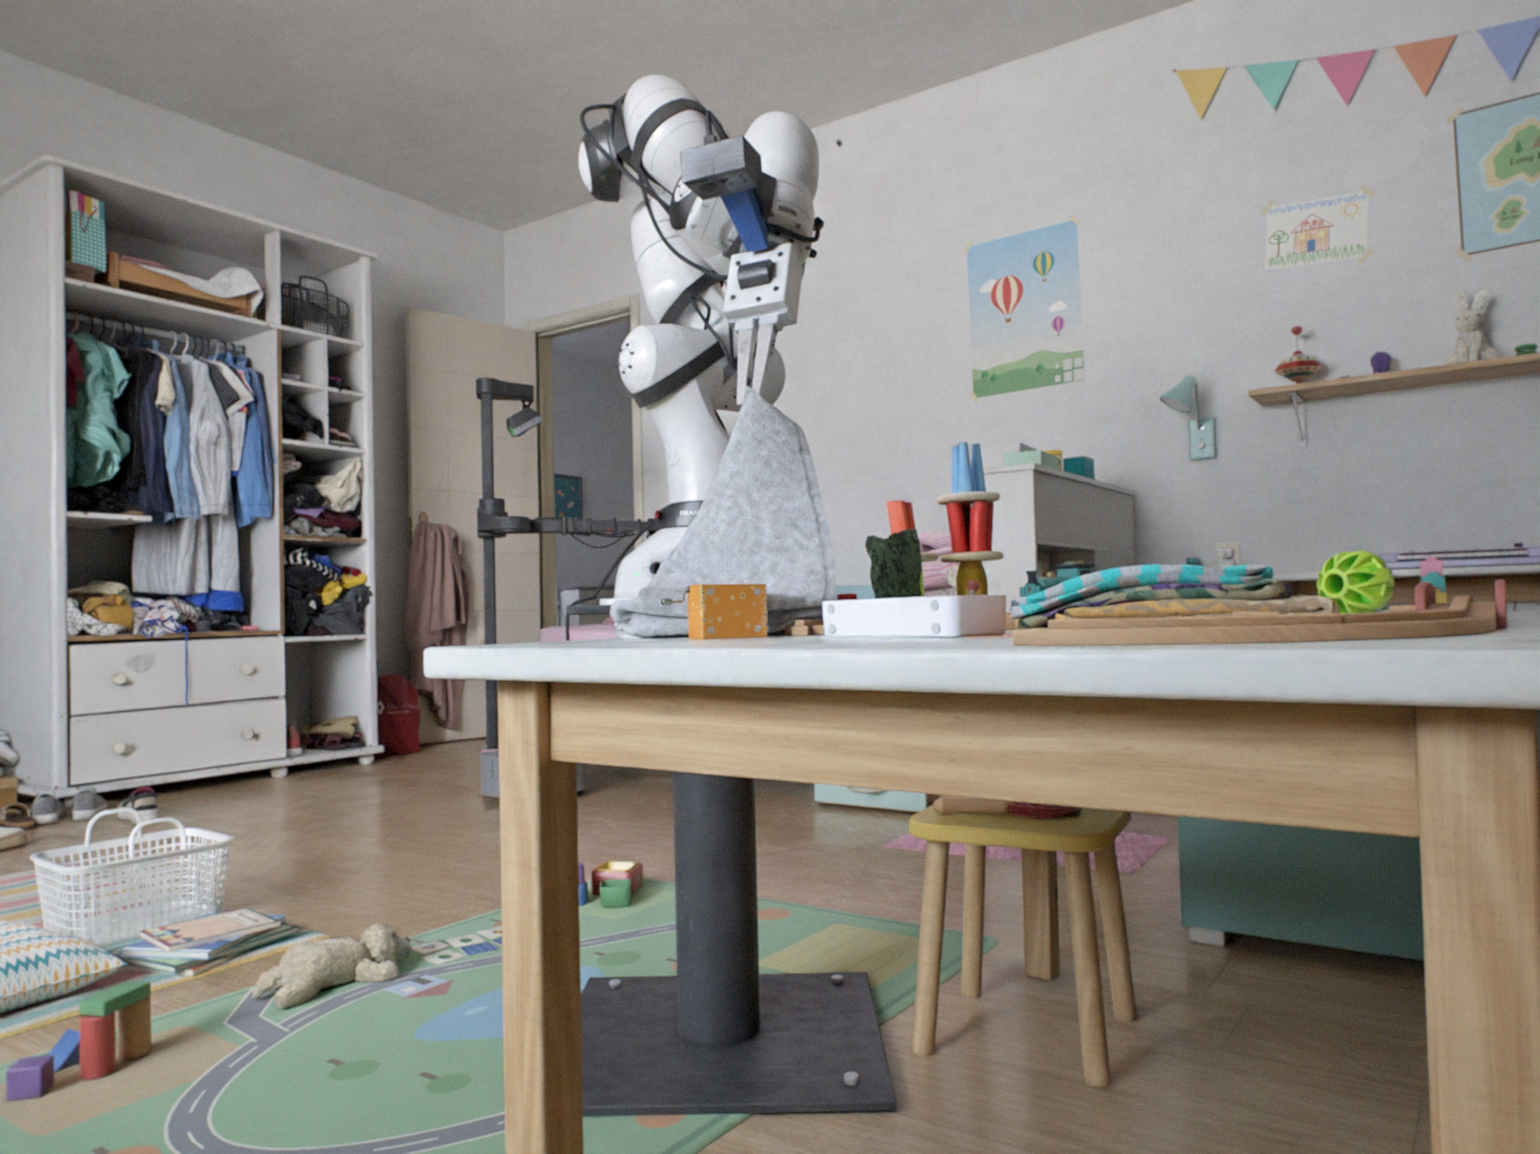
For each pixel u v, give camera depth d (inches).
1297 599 32.58
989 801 57.07
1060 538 122.43
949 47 154.41
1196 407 140.62
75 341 143.08
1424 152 128.30
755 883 57.72
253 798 141.95
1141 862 95.35
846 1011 60.26
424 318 199.93
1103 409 150.54
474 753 183.70
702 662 26.13
